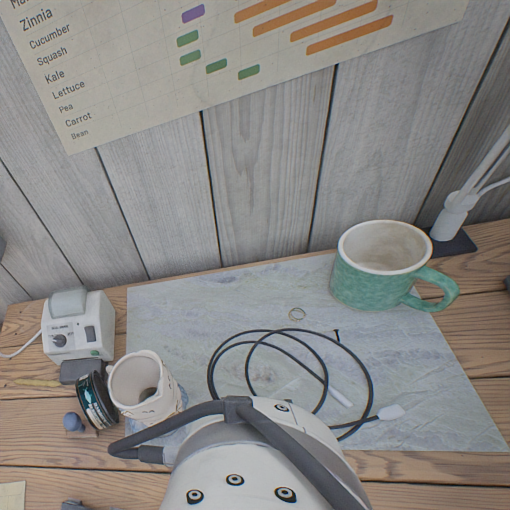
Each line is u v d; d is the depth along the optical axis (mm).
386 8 325
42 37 371
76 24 359
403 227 436
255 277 579
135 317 631
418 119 404
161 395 379
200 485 118
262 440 132
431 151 433
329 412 433
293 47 357
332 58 362
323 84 383
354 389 436
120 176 506
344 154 447
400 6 323
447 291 388
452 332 430
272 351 501
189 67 381
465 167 446
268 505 100
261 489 107
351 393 435
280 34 349
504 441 359
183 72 386
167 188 516
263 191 504
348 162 455
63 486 514
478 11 322
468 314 434
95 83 404
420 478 369
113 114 432
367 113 404
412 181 469
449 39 341
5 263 703
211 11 339
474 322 427
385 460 388
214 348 539
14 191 548
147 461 196
